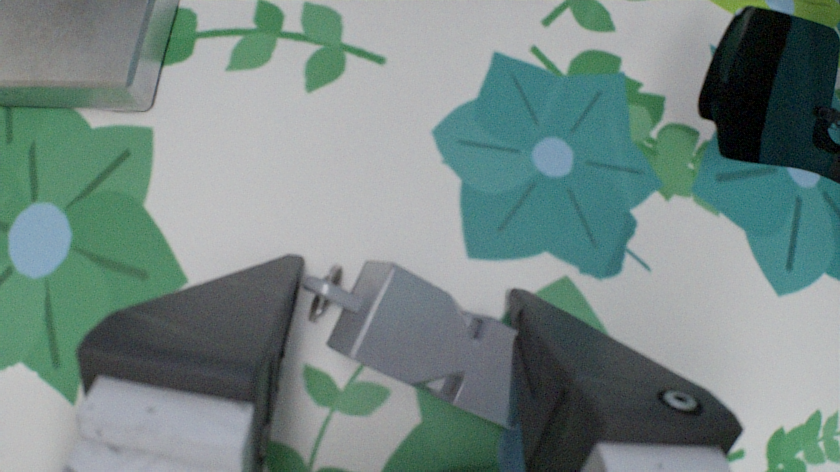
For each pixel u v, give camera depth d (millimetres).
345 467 133
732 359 144
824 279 151
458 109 154
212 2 156
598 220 150
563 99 157
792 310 149
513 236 147
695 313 146
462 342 122
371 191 147
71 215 141
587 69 159
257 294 103
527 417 111
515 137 153
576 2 164
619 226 150
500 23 161
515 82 157
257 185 146
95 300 137
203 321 87
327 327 140
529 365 118
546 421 101
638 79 160
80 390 131
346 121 151
